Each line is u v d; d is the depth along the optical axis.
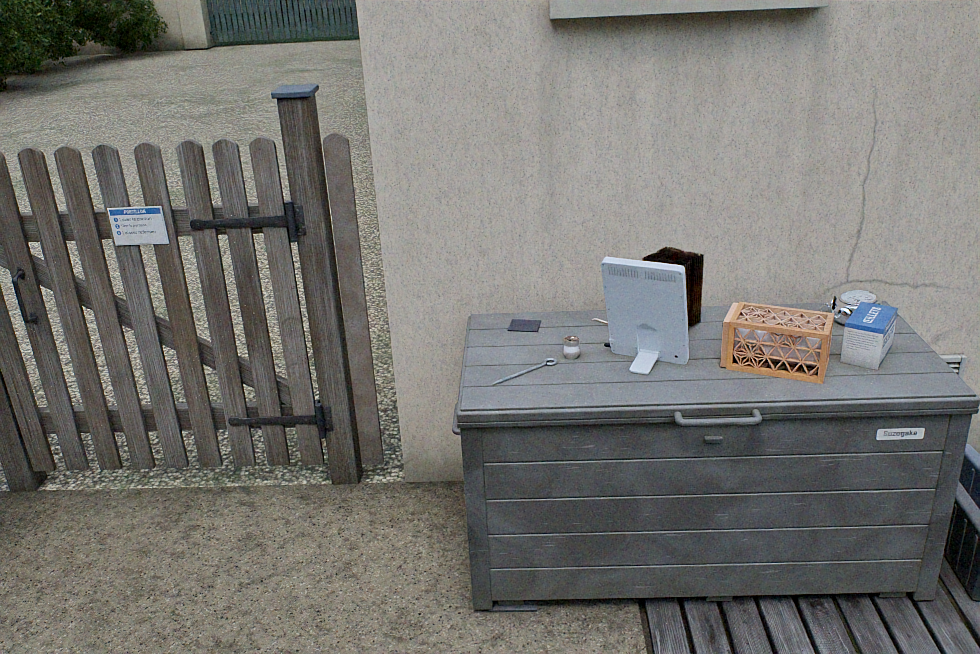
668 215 2.518
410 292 2.638
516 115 2.413
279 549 2.630
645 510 2.196
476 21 2.314
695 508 2.190
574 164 2.464
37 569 2.596
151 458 2.905
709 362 2.233
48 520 2.816
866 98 2.368
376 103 2.409
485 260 2.590
